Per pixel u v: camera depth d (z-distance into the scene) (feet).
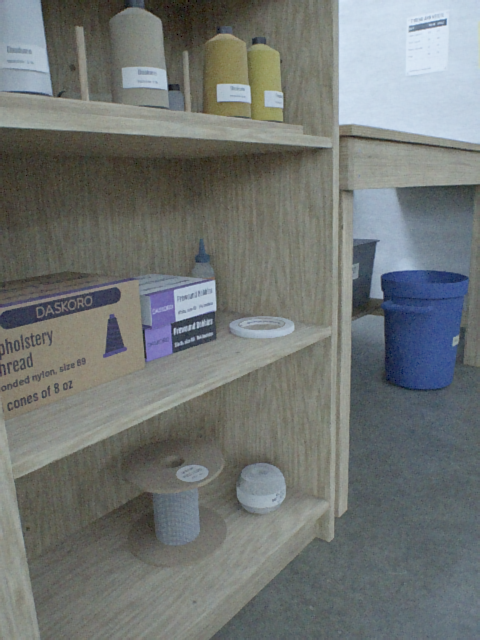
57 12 2.570
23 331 1.910
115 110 1.822
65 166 2.719
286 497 3.338
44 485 2.858
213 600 2.509
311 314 3.082
